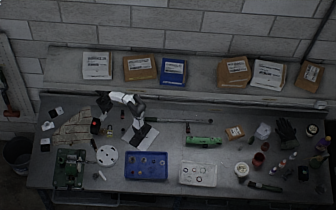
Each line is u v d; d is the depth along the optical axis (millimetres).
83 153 3520
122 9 2799
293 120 3761
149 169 3509
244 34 2960
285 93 3075
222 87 3066
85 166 3496
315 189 3499
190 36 2998
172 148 3598
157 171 3506
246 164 3505
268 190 3493
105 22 2910
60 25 2952
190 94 3057
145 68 3006
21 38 3087
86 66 2965
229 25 2889
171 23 2895
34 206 4231
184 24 2898
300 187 3517
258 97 3057
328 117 3851
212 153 3598
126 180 3466
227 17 2825
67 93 3679
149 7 2777
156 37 3021
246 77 2957
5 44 3069
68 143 3568
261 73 3013
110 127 3647
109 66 2974
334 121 3904
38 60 3302
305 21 2829
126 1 2738
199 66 3130
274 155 3619
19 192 4280
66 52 3121
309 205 3635
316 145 3626
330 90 3104
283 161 3493
